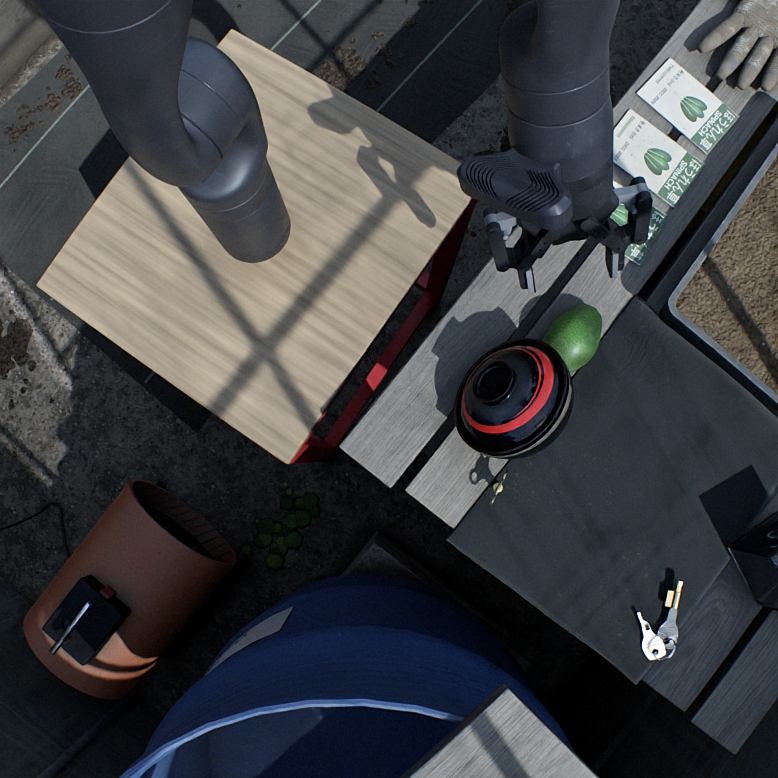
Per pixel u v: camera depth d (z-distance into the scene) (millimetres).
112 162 1472
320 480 1408
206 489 1404
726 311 674
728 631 681
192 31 1507
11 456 1407
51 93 1490
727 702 673
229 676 670
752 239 685
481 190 439
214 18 1510
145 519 1077
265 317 772
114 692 1098
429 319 1443
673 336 699
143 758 505
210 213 617
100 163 1472
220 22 1509
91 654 1009
